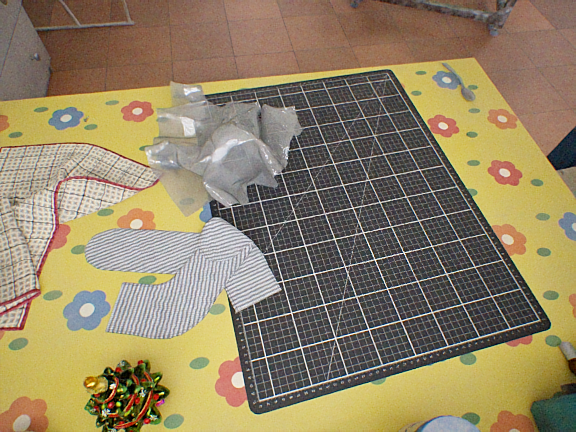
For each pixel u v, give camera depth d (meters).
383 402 0.487
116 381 0.382
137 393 0.408
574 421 0.414
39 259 0.567
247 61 2.021
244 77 1.952
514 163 0.713
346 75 0.825
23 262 0.551
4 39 1.457
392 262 0.590
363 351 0.517
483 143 0.737
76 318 0.526
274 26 2.201
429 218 0.637
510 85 2.009
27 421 0.459
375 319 0.541
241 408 0.476
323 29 2.206
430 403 0.488
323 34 2.180
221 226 0.585
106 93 0.766
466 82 0.833
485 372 0.512
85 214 0.609
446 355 0.519
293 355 0.511
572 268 0.601
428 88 0.817
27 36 1.647
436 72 0.847
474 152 0.724
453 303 0.559
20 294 0.528
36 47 1.718
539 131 1.834
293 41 2.132
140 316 0.528
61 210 0.598
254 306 0.544
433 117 0.770
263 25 2.201
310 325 0.533
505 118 0.777
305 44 2.122
